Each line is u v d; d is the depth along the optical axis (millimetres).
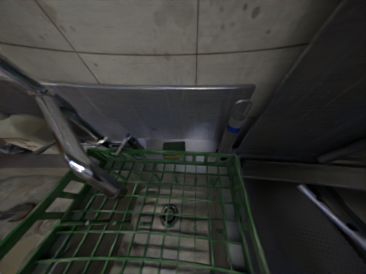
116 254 477
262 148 438
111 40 262
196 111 371
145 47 265
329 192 447
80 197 362
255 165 428
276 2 209
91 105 387
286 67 278
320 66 218
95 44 272
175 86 317
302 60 211
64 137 163
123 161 435
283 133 362
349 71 225
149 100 350
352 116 301
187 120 407
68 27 258
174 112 381
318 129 340
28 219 272
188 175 434
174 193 602
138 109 383
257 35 237
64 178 319
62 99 293
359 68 222
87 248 360
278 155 466
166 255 467
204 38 244
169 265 453
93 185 153
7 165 470
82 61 304
